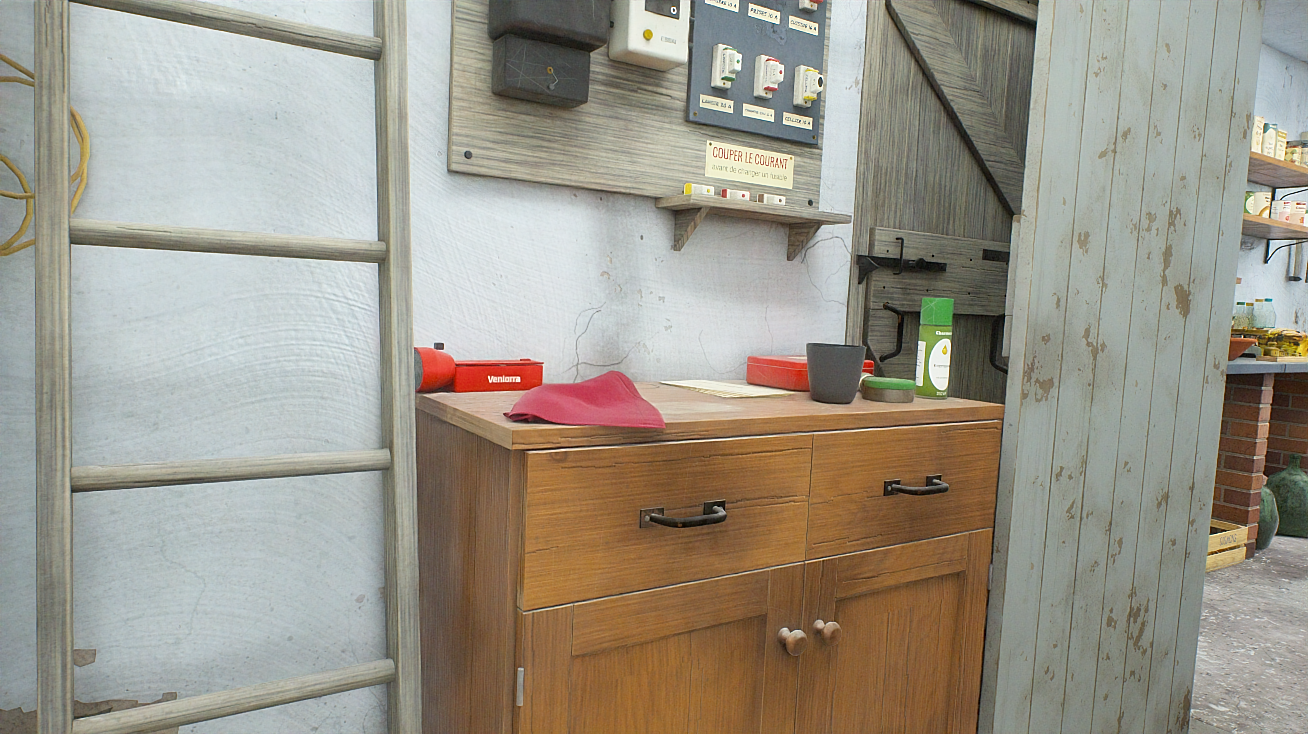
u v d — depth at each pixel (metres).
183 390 1.040
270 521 1.111
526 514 0.861
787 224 1.551
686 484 0.970
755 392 1.274
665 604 0.970
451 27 1.169
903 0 1.665
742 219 1.492
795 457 1.061
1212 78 1.643
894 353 1.696
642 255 1.384
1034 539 1.428
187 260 1.027
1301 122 4.318
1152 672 1.748
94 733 0.844
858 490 1.132
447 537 1.037
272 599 1.122
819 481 1.089
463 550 0.989
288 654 1.139
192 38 1.007
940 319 1.324
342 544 1.165
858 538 1.141
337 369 1.139
